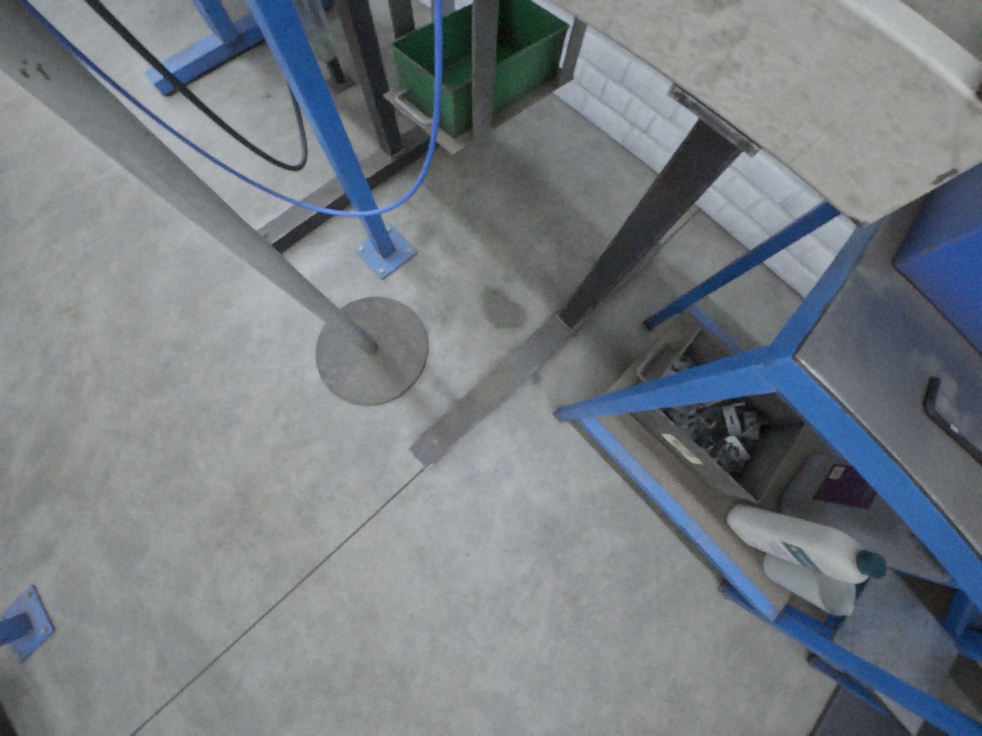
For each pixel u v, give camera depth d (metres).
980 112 0.111
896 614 0.494
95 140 0.190
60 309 0.826
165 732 0.589
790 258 0.853
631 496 0.746
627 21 0.200
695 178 0.320
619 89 0.899
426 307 0.854
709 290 0.628
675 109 0.824
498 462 0.758
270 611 0.663
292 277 0.420
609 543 0.718
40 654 0.610
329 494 0.729
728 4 0.157
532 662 0.653
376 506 0.725
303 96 0.431
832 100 0.152
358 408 0.781
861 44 0.129
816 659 0.644
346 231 0.908
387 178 0.955
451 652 0.655
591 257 0.908
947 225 0.181
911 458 0.171
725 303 0.884
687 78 0.199
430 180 0.962
